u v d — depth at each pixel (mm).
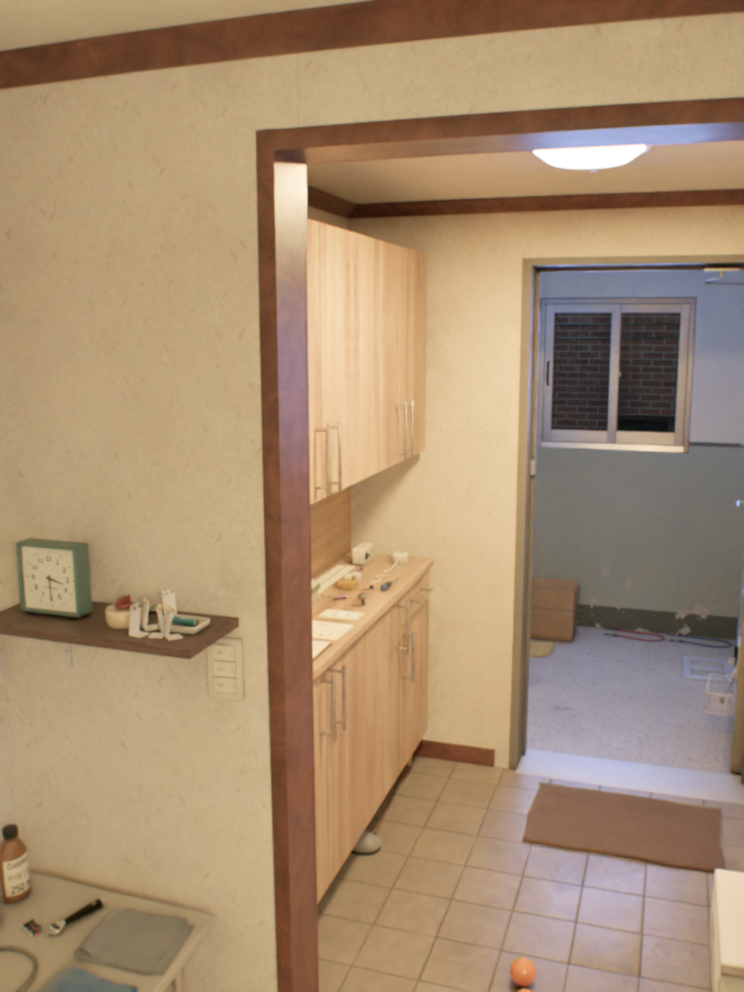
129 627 1532
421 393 3501
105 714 1772
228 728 1685
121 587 1708
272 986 1759
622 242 3286
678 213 3209
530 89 1327
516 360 3482
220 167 1502
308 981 1819
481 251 3453
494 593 3669
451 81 1361
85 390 1659
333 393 2593
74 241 1614
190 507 1630
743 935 2341
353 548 3555
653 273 5132
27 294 1664
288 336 1557
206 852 1752
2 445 1740
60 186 1604
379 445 3030
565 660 5024
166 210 1546
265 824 1697
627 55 1277
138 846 1804
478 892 2933
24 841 1901
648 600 5455
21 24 1409
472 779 3690
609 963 2583
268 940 1742
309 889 1797
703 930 2720
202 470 1610
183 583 1662
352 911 2837
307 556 1695
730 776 3668
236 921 1759
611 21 1270
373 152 1480
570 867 3067
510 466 3560
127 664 1734
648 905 2850
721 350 5086
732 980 2238
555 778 3690
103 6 1338
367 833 3198
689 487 5269
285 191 1511
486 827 3326
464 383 3562
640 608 5479
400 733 3403
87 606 1638
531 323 3475
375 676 3060
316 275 2423
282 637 1607
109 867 1838
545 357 5512
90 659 1760
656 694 4540
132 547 1684
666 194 3169
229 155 1493
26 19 1386
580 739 4046
